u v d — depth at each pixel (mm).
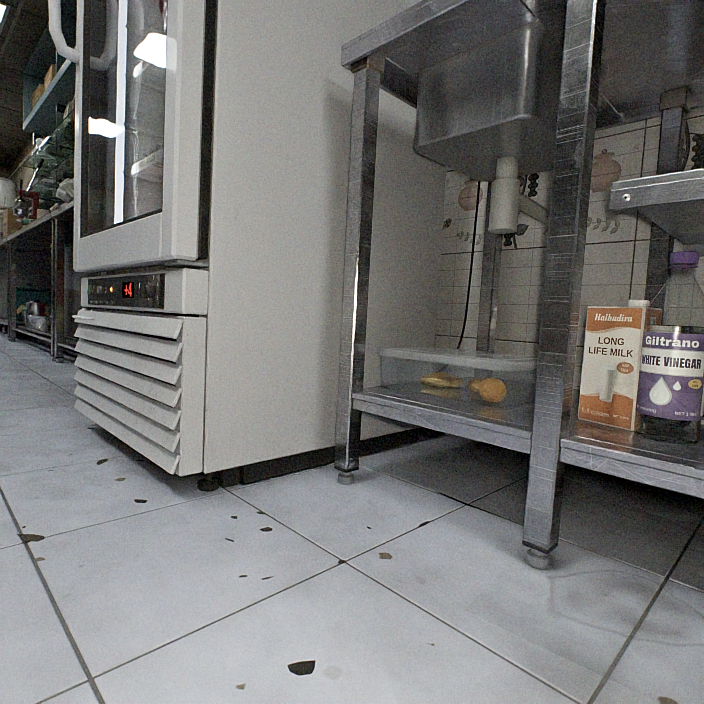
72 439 1178
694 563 705
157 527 732
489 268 1307
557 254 635
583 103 607
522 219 1318
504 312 1362
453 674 458
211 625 511
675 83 960
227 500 852
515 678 457
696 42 820
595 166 1176
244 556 660
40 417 1382
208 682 432
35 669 435
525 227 1312
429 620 540
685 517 883
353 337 929
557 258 635
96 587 568
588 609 576
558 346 636
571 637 522
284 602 559
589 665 478
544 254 1274
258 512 807
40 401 1601
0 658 445
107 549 658
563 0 735
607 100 1053
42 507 780
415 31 837
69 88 3568
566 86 622
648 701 435
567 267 625
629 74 937
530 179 1299
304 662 463
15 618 503
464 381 1212
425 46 882
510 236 1345
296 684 435
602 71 932
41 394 1722
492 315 1315
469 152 999
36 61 4236
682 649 510
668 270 1007
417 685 442
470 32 831
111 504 807
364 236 923
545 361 649
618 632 534
